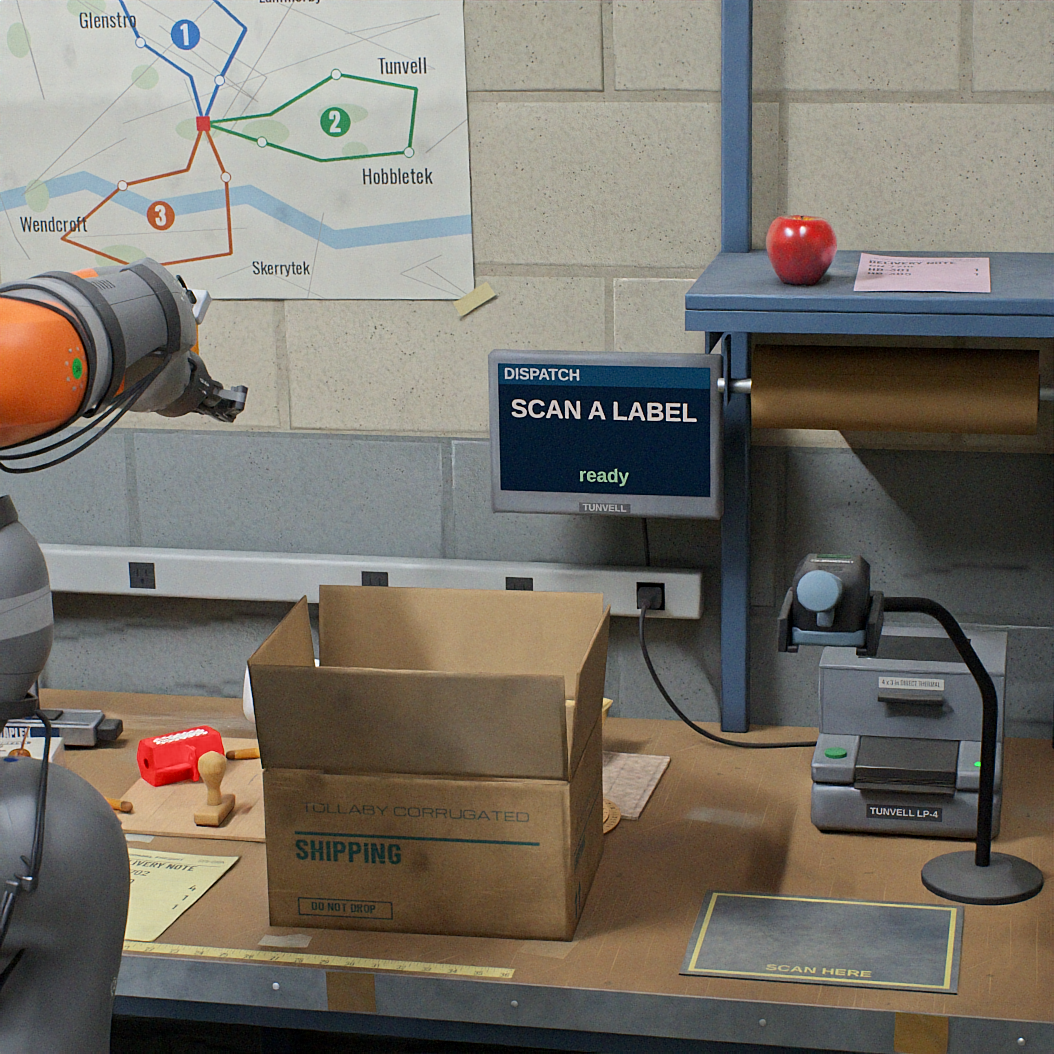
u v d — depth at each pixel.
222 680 3.196
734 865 2.635
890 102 2.842
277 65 2.973
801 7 2.835
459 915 2.472
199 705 3.162
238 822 2.764
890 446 2.943
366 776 2.453
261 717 2.442
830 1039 2.319
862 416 2.713
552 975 2.389
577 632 2.632
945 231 2.865
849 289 2.630
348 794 2.460
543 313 2.987
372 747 2.435
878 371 2.701
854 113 2.853
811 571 2.349
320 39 2.954
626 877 2.611
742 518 2.954
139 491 3.154
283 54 2.968
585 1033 2.425
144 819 2.779
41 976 2.151
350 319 3.037
